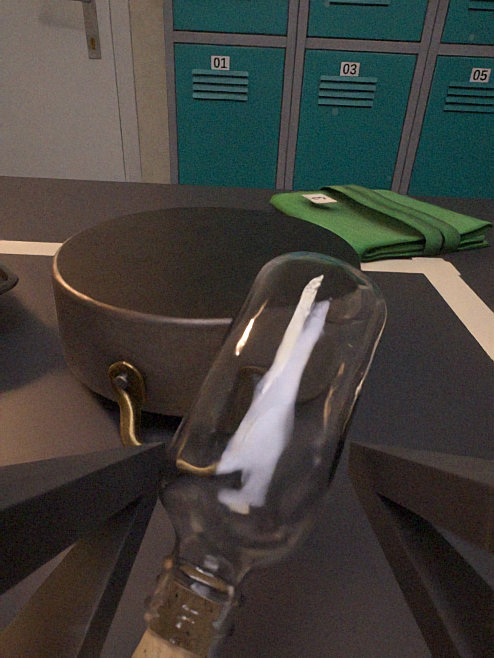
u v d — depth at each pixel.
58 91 1.474
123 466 0.088
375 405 0.279
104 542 0.090
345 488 0.223
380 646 0.164
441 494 0.075
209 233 0.316
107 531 0.092
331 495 0.219
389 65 0.995
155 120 1.507
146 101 1.479
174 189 0.706
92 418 0.259
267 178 1.127
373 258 0.476
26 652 0.070
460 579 0.083
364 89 1.017
